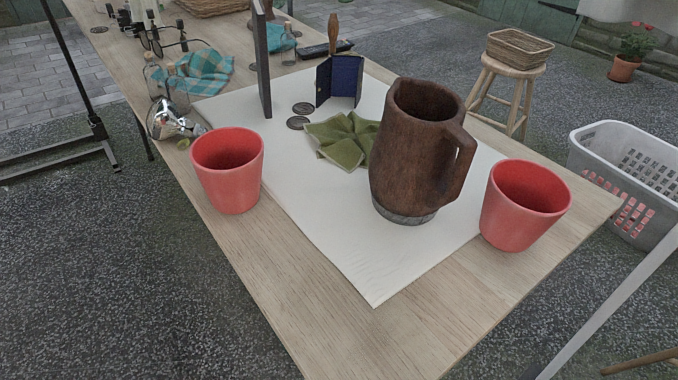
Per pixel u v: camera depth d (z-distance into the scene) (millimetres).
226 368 1131
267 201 603
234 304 1289
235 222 568
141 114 781
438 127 459
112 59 971
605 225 1622
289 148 705
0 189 1664
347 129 737
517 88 1727
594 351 1211
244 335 1209
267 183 629
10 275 1343
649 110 2394
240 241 541
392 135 493
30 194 1647
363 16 3552
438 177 509
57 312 1244
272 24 1106
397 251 534
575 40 3103
